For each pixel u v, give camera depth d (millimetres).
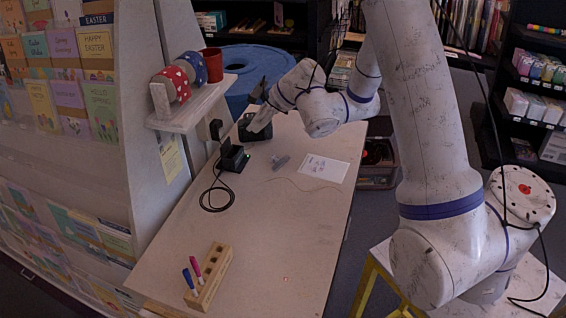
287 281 789
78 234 1012
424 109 487
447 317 645
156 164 906
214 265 771
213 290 747
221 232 912
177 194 1041
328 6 2444
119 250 947
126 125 758
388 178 2229
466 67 3748
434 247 481
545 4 1804
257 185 1049
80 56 774
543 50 1989
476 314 638
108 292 1062
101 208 954
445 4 3551
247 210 972
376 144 2383
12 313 1545
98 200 935
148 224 910
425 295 506
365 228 2036
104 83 759
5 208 1181
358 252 1903
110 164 870
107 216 966
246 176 1083
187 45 939
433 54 477
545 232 1849
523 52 1911
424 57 476
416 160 511
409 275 545
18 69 883
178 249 870
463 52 3784
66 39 749
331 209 962
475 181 481
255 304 744
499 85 2304
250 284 786
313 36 2177
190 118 810
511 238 505
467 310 650
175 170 1006
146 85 801
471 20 3583
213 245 815
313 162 1121
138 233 868
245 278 799
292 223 929
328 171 1085
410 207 517
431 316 654
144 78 788
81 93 808
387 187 2263
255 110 1385
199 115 831
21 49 829
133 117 777
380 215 2109
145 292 766
